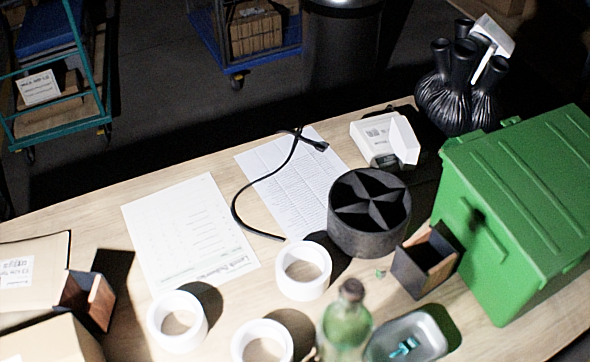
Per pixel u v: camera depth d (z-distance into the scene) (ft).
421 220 3.079
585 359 4.970
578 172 2.386
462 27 3.263
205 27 9.195
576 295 2.618
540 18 8.450
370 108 3.864
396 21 10.499
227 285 2.779
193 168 3.437
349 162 3.449
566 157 2.468
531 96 8.612
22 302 2.593
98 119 7.326
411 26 10.348
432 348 2.461
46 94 6.626
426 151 3.319
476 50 2.897
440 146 3.539
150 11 11.180
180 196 3.252
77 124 7.257
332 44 7.021
